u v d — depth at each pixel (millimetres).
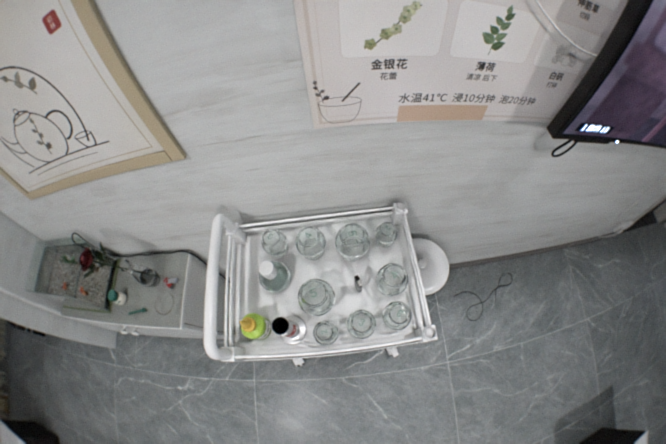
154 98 355
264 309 630
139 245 825
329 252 699
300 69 361
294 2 266
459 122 480
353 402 1107
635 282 1235
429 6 279
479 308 1293
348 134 493
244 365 1200
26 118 273
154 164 474
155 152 452
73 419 902
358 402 1106
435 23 301
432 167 604
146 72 311
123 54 272
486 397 1064
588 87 263
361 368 1187
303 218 678
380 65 361
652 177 715
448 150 553
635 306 1153
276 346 586
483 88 401
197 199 624
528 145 546
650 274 1238
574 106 301
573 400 965
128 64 289
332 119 450
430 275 833
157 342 1243
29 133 304
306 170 576
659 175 702
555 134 359
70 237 718
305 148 515
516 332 1210
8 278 487
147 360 1187
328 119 449
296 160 544
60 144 363
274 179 591
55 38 190
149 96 349
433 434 1002
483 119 466
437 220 859
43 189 451
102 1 189
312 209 724
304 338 594
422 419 1045
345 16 290
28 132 301
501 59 347
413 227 889
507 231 1027
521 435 931
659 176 710
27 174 393
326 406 1100
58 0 145
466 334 1233
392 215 714
